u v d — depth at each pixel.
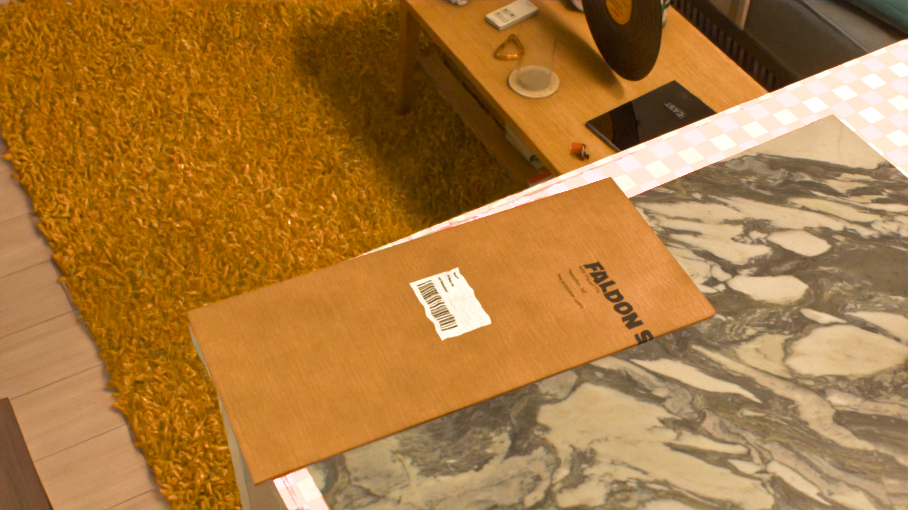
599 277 1.139
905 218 1.205
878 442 1.021
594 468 1.000
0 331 2.223
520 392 1.052
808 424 1.033
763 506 0.977
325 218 2.407
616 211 1.199
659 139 1.281
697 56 2.184
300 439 1.010
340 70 2.720
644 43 2.007
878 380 1.066
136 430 2.049
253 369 1.059
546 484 0.989
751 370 1.072
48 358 2.182
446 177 2.488
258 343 1.079
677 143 1.277
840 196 1.225
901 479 0.996
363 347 1.078
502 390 1.048
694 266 1.156
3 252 2.358
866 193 1.228
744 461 1.006
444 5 2.278
